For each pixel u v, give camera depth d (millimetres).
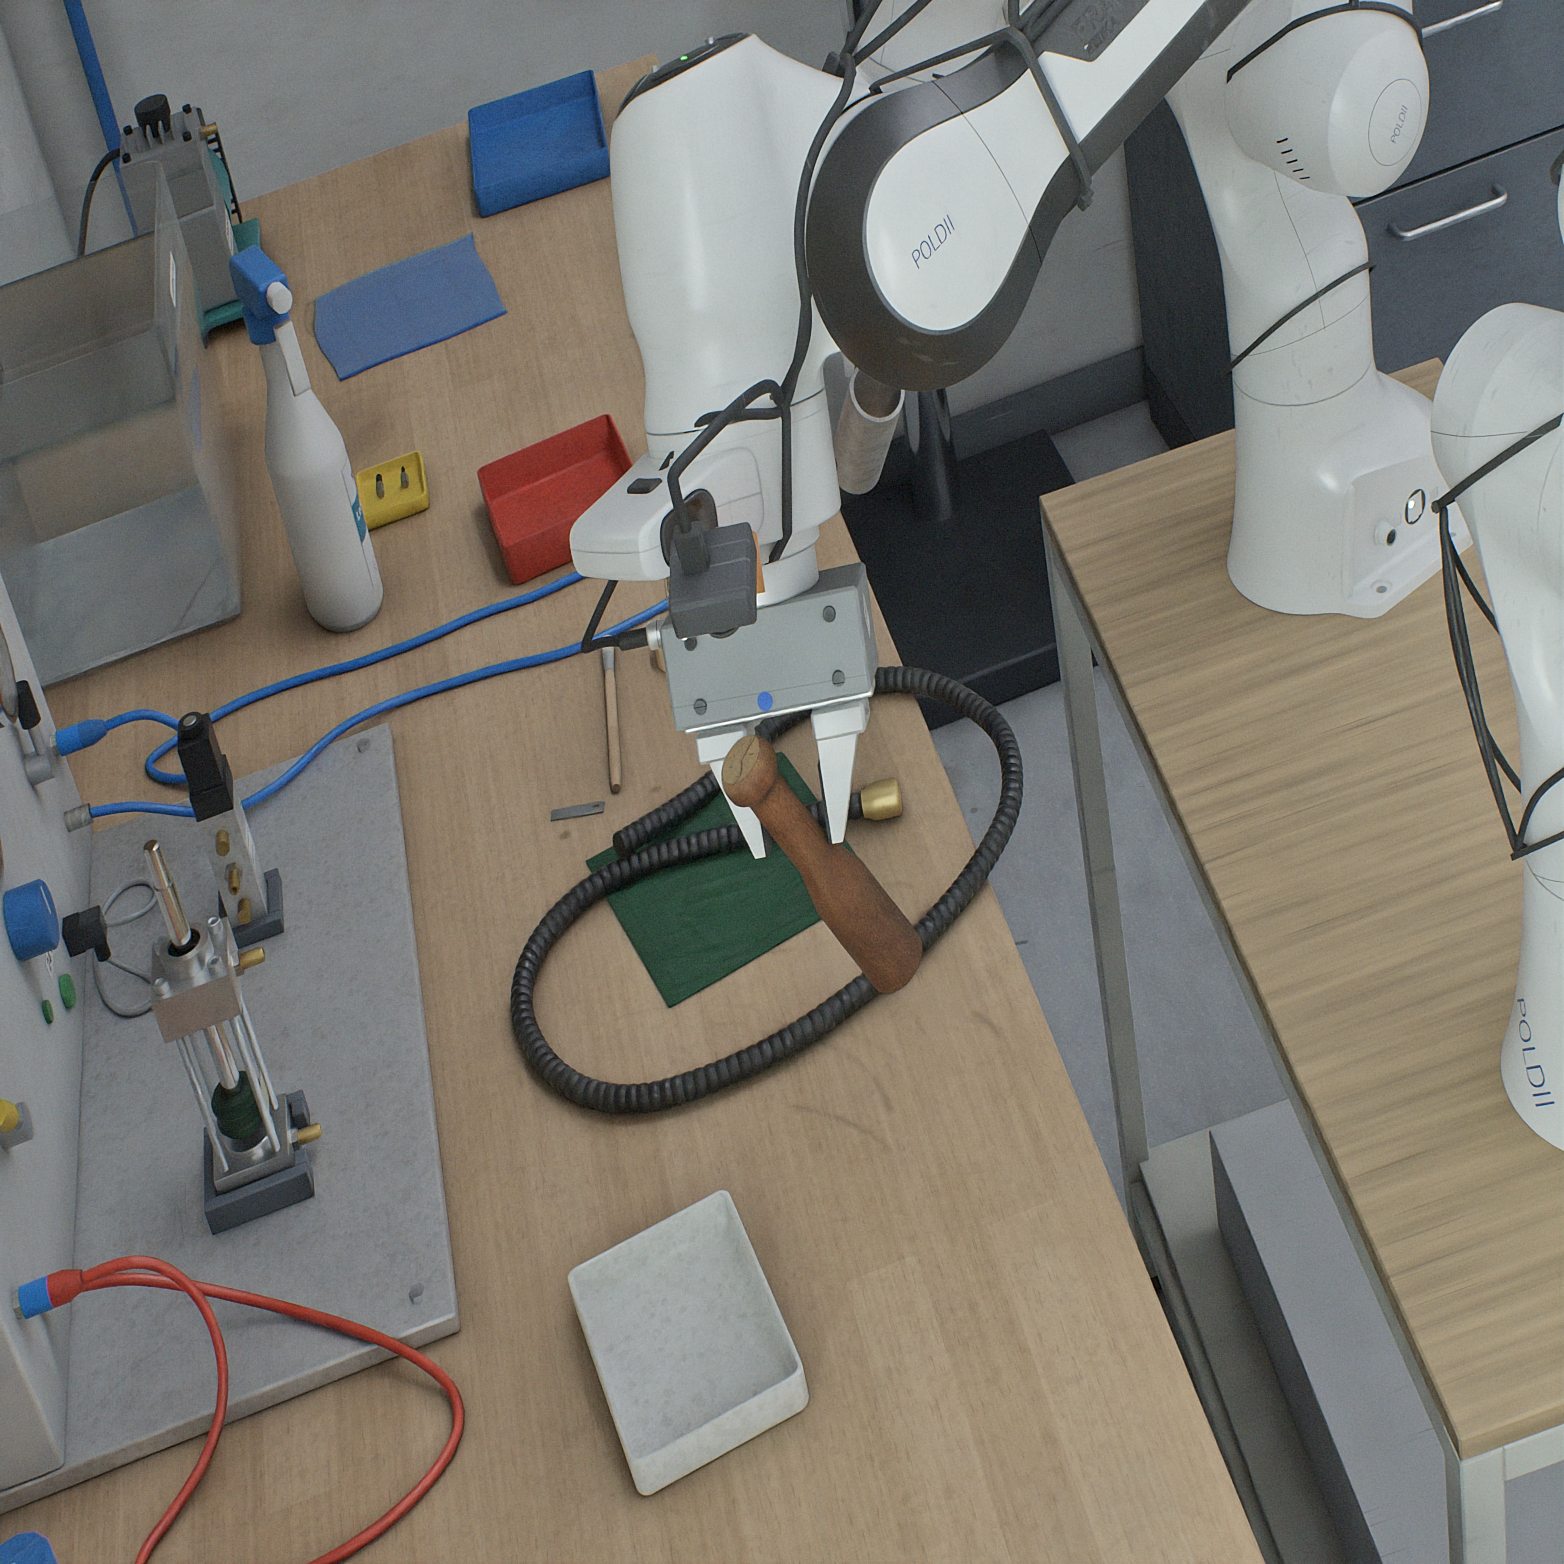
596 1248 1370
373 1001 1549
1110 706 3191
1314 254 1773
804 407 1095
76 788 1734
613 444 1993
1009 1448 1209
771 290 1079
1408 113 1651
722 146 1063
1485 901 1617
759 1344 1290
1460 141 2907
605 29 3282
